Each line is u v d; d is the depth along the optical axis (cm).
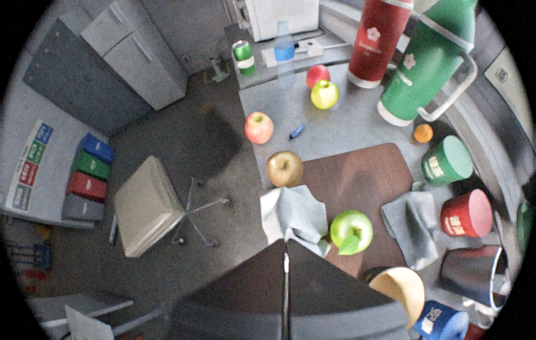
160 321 91.1
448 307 12.2
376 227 26.7
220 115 162.3
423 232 21.6
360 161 32.3
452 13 7.4
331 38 54.5
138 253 56.9
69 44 61.8
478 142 16.9
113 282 109.9
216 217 120.5
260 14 47.7
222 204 123.8
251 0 41.5
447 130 26.5
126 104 167.3
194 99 184.1
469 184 22.1
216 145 147.4
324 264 5.0
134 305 98.4
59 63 67.7
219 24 155.2
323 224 27.8
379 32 23.9
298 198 30.3
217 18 146.9
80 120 145.5
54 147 100.8
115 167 171.6
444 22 9.5
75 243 140.0
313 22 54.0
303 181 33.1
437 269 19.8
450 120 25.5
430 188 26.7
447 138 21.5
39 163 77.5
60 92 93.0
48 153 91.4
